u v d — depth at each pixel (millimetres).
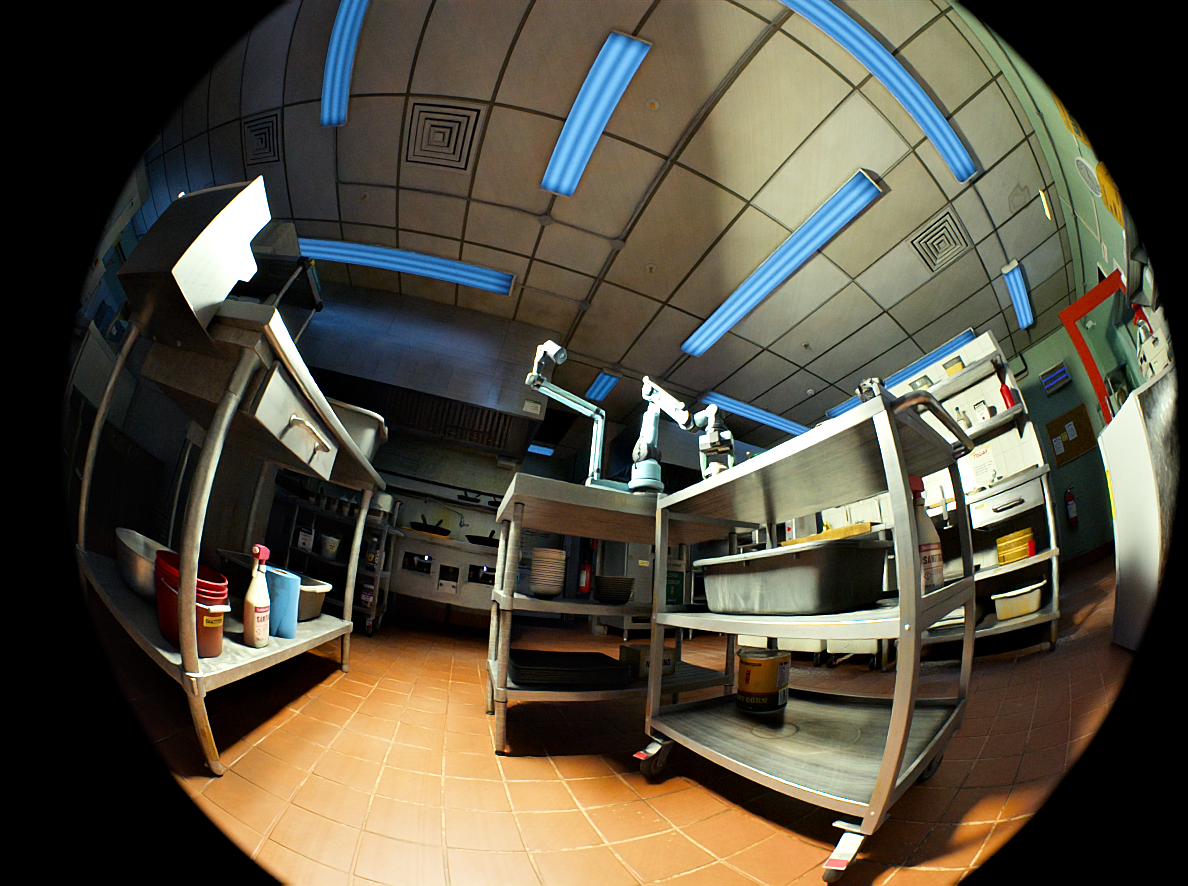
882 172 1400
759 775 403
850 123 1164
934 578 464
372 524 1912
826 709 658
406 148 1473
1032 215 878
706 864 262
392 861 140
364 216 1926
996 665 668
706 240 2302
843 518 2596
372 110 1103
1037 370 2110
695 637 3753
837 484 764
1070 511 1408
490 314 3158
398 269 2447
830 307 2714
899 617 330
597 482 1146
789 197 1828
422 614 2910
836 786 286
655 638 868
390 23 501
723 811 451
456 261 2497
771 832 328
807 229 1975
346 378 3038
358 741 501
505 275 2648
